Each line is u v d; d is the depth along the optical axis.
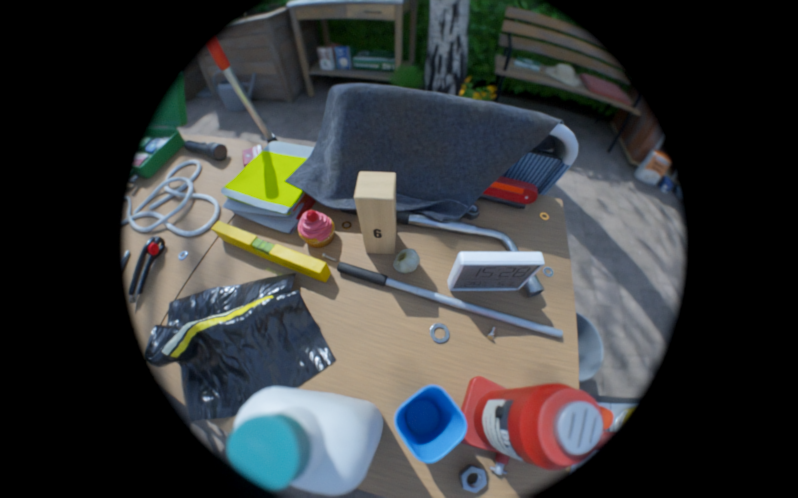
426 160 0.489
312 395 0.181
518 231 0.496
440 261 0.453
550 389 0.191
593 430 0.150
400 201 0.494
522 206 0.507
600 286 1.258
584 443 0.145
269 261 0.444
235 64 1.988
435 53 1.792
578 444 0.145
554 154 0.468
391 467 0.283
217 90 2.103
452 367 0.355
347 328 0.383
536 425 0.167
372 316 0.394
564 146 0.441
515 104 2.334
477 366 0.356
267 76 2.050
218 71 1.913
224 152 0.601
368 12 1.573
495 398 0.262
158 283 0.409
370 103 0.432
